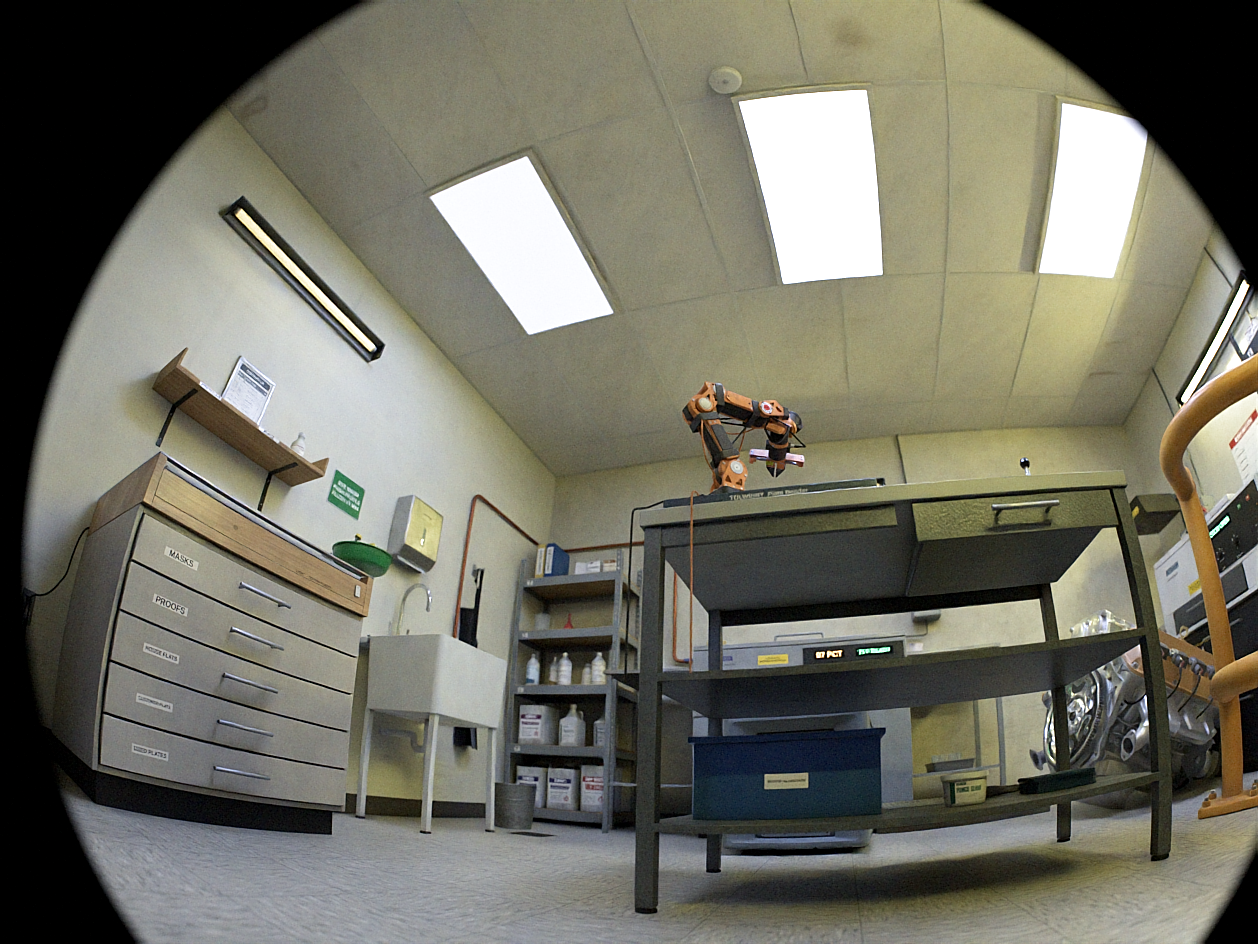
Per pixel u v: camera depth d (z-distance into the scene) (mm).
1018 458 3788
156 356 1396
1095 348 2881
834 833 2019
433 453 3268
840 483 1276
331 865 1072
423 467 3170
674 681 1228
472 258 2610
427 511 3001
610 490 4683
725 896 1250
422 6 1207
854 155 1987
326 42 1227
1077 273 2327
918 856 1650
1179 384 2580
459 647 2454
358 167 1950
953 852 1615
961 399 3638
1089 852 1077
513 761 3825
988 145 1778
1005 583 1446
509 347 3354
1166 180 1513
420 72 1533
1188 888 518
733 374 3611
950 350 3194
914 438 4093
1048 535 1145
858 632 3738
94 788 746
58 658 992
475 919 872
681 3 1345
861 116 1778
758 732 2261
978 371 3339
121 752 820
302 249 2100
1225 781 952
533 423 4143
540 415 4051
